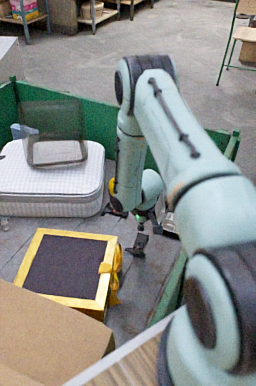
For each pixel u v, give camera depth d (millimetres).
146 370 473
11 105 1536
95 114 1417
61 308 704
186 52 4188
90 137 1505
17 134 1501
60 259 1028
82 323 682
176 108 492
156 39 4526
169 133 458
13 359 627
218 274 308
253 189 376
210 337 310
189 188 390
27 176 1220
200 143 431
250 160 2520
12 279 1054
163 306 702
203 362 361
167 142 453
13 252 1128
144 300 1011
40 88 1461
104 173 1391
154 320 679
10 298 719
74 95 1415
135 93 560
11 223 1229
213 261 320
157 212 1194
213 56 4105
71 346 647
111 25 4935
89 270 1001
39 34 4545
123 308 990
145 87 540
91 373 470
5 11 4232
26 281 968
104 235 1103
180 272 766
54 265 1011
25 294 726
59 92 1432
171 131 458
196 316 334
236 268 303
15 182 1197
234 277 296
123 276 1067
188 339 382
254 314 283
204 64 3910
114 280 1008
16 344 647
